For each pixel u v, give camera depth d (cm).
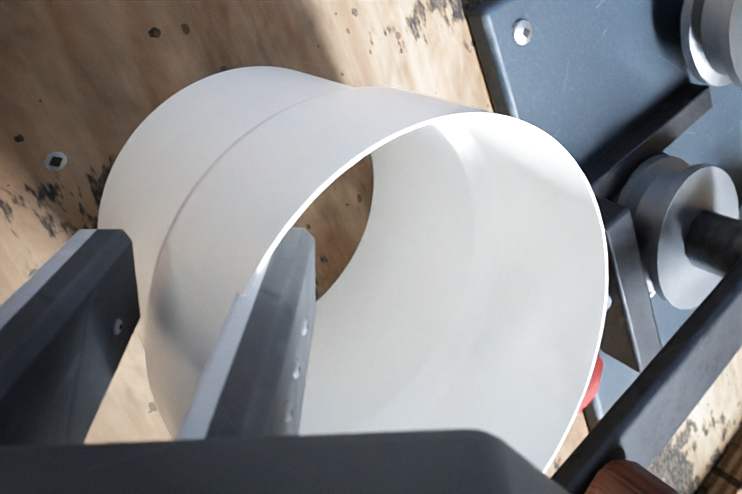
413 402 17.2
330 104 13.4
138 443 5.7
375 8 22.3
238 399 7.7
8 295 16.5
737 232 25.3
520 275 17.5
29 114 16.4
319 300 21.9
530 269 17.2
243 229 10.8
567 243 16.1
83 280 10.2
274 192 11.0
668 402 20.4
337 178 22.0
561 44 26.5
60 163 16.9
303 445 5.8
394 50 23.0
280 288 10.0
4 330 8.8
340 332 20.2
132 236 14.8
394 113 12.3
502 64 24.6
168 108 17.8
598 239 15.2
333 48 21.5
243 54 19.7
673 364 20.7
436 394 17.2
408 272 20.4
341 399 17.6
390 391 17.5
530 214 17.0
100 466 5.5
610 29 28.3
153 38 18.1
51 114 16.7
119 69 17.6
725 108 34.7
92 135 17.3
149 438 18.9
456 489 5.5
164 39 18.2
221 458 5.6
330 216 22.0
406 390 17.4
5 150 16.2
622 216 24.4
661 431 20.3
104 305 10.6
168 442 5.8
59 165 16.9
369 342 19.4
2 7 15.9
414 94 14.3
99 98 17.4
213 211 11.8
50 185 16.8
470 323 18.1
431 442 5.9
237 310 9.4
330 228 22.0
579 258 15.8
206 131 15.2
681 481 37.7
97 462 5.5
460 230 19.1
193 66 18.8
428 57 23.9
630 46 29.3
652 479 17.8
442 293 19.1
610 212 24.6
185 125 16.2
